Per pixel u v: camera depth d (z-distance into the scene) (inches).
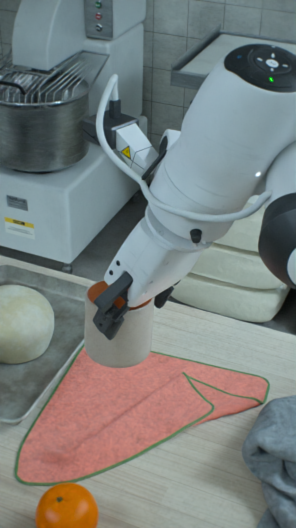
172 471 38.36
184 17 115.82
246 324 48.55
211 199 25.49
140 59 119.03
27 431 40.46
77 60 110.70
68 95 112.35
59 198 104.32
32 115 99.68
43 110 99.50
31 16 100.45
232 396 42.64
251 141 23.52
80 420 41.09
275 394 43.20
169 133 28.94
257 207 24.22
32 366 44.75
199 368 44.81
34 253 111.97
